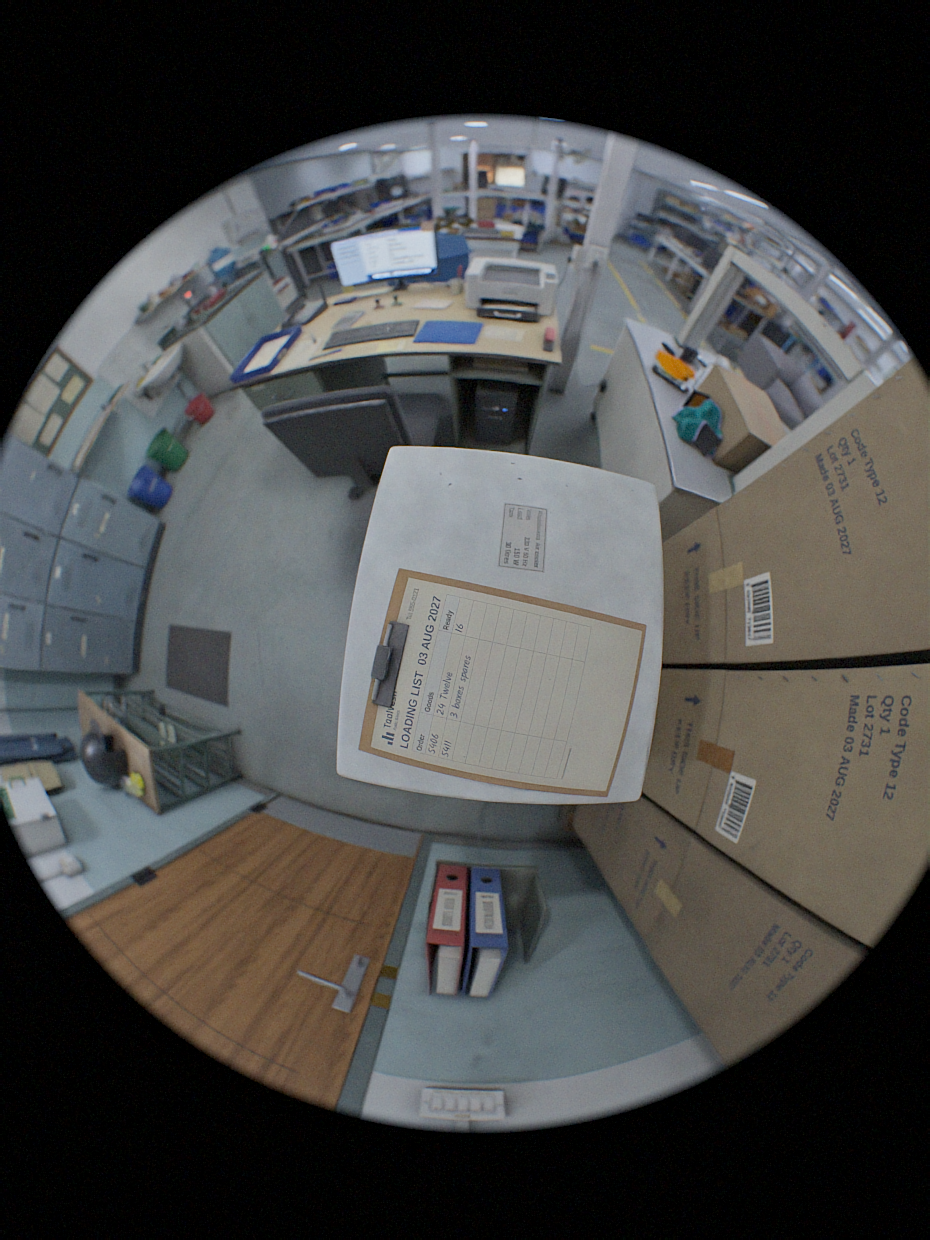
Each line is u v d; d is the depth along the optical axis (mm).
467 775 341
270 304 1389
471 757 343
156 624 1411
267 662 1398
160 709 1211
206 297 873
